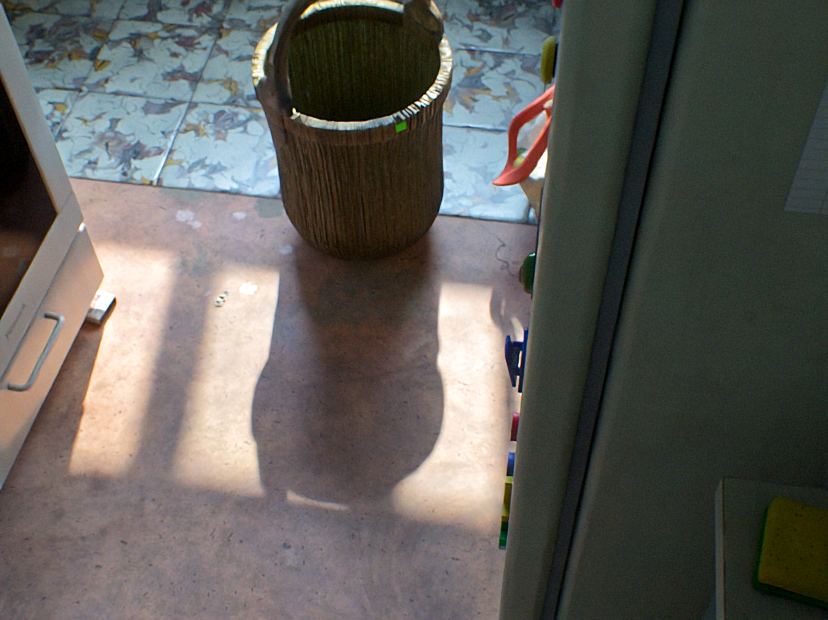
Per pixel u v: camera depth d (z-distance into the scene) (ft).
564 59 1.988
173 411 6.073
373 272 6.653
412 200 6.204
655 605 3.762
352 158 5.786
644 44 1.935
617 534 3.392
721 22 1.856
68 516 5.693
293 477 5.804
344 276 6.639
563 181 2.218
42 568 5.520
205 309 6.508
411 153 5.905
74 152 7.353
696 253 2.321
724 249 2.298
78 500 5.749
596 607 3.854
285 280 6.630
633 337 2.589
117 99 7.669
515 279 6.596
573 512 3.407
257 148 7.335
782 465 2.927
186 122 7.509
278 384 6.167
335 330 6.391
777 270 2.323
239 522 5.651
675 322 2.517
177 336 6.391
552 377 2.772
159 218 6.969
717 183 2.152
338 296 6.546
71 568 5.516
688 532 3.308
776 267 2.316
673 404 2.781
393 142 5.739
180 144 7.377
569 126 2.099
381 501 5.705
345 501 5.710
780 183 2.125
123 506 5.722
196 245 6.824
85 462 5.889
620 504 3.238
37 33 8.140
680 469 3.027
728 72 1.936
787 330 2.476
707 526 3.259
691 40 1.903
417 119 5.664
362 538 5.581
